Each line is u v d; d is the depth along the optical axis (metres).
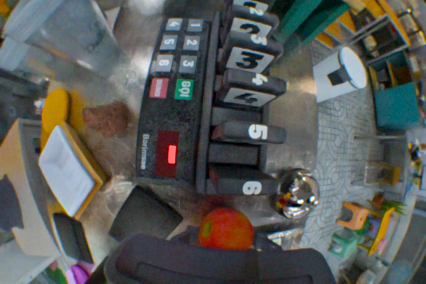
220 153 0.159
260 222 0.216
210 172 0.143
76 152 0.154
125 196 0.197
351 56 0.593
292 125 0.217
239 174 0.115
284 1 0.214
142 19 0.191
